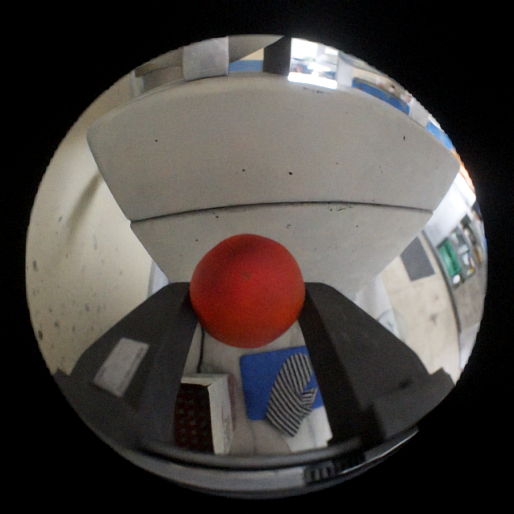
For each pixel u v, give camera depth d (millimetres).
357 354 53
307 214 146
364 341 58
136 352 51
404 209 149
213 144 87
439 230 1473
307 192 126
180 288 90
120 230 277
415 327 1265
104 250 228
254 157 98
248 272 69
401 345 53
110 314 227
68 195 136
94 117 132
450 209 1217
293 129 84
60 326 116
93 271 198
